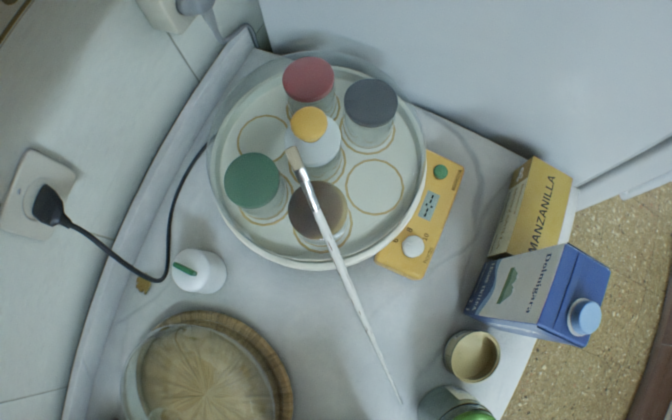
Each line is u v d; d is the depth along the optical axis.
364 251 0.396
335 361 0.420
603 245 1.341
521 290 0.298
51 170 0.261
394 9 0.345
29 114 0.215
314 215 0.307
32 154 0.229
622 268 1.317
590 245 1.342
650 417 0.958
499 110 0.428
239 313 0.432
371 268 0.443
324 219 0.310
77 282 0.363
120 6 0.259
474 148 0.474
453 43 0.356
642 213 1.370
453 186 0.420
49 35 0.197
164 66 0.376
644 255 1.326
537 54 0.304
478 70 0.378
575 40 0.258
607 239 1.346
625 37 0.215
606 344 1.248
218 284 0.424
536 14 0.258
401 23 0.362
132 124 0.370
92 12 0.230
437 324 0.428
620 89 0.273
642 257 1.325
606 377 1.214
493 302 0.349
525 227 0.389
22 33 0.168
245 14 0.483
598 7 0.208
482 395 0.407
